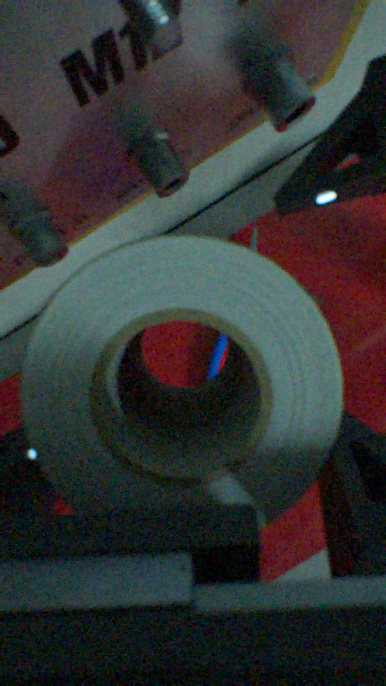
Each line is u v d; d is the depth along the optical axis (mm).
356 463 121
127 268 109
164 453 131
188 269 109
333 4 221
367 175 134
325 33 242
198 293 110
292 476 117
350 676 62
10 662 63
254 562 79
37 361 112
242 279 109
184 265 109
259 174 510
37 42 142
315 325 111
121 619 66
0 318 446
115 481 117
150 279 109
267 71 231
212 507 78
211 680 63
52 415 114
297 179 140
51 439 115
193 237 108
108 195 267
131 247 108
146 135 229
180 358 490
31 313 488
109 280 109
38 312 499
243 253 108
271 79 231
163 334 492
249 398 133
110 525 77
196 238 108
